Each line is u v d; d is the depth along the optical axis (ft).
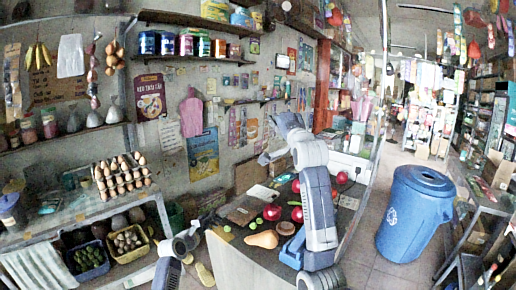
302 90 9.960
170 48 3.853
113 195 2.391
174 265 1.288
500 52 4.753
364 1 8.373
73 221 1.733
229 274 2.328
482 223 2.366
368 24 12.120
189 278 3.617
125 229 3.350
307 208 1.196
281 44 7.724
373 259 4.074
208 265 4.089
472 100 9.620
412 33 11.060
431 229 3.198
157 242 3.394
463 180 3.204
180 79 4.701
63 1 1.789
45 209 1.576
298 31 8.546
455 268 2.777
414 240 3.342
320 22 8.704
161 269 1.209
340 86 13.291
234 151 6.938
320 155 1.273
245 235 2.199
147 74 3.952
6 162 1.457
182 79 4.747
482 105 8.966
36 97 1.958
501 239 1.373
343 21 9.333
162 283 1.095
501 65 4.893
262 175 8.243
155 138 4.505
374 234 5.015
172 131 4.856
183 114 4.861
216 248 2.328
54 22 1.824
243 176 7.288
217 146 6.247
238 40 5.893
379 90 20.578
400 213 3.699
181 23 4.109
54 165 2.495
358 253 4.382
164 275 1.156
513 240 0.934
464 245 2.449
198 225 1.526
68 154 2.763
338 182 3.395
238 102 6.210
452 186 3.049
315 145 1.302
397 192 3.910
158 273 1.186
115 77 3.355
